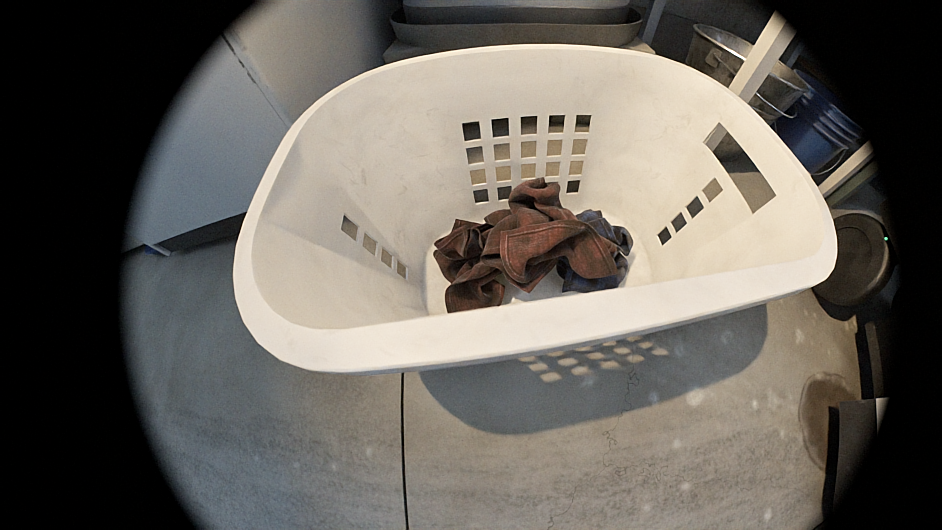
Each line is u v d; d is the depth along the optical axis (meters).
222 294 0.366
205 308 0.356
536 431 0.293
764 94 0.282
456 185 0.332
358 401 0.305
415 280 0.348
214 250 0.410
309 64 0.209
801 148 0.374
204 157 0.204
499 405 0.305
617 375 0.315
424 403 0.306
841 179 0.364
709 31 0.341
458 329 0.095
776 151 0.154
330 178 0.196
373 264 0.253
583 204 0.393
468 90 0.225
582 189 0.366
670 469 0.266
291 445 0.276
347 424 0.293
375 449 0.282
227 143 0.201
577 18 0.274
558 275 0.362
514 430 0.294
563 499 0.261
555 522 0.250
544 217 0.278
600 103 0.250
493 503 0.260
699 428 0.283
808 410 0.271
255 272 0.108
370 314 0.201
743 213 0.204
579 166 0.448
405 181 0.292
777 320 0.333
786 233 0.152
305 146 0.163
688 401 0.297
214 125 0.174
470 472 0.275
